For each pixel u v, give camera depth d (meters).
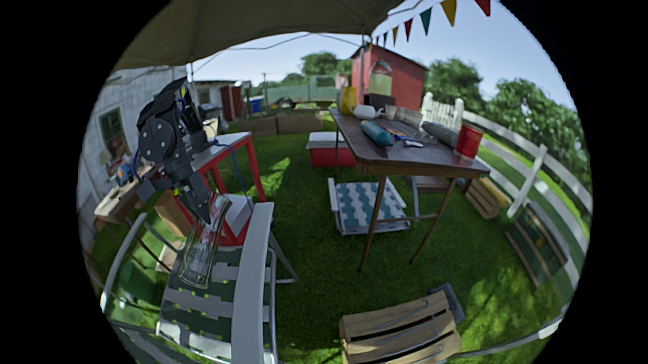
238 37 0.948
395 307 0.453
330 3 0.674
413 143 0.470
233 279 0.400
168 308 0.228
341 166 1.896
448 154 0.458
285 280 0.780
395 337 0.355
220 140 0.615
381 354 0.314
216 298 0.333
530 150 0.787
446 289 0.654
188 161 0.191
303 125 3.068
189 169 0.198
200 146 0.510
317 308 0.674
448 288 0.660
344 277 0.827
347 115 0.913
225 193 0.971
